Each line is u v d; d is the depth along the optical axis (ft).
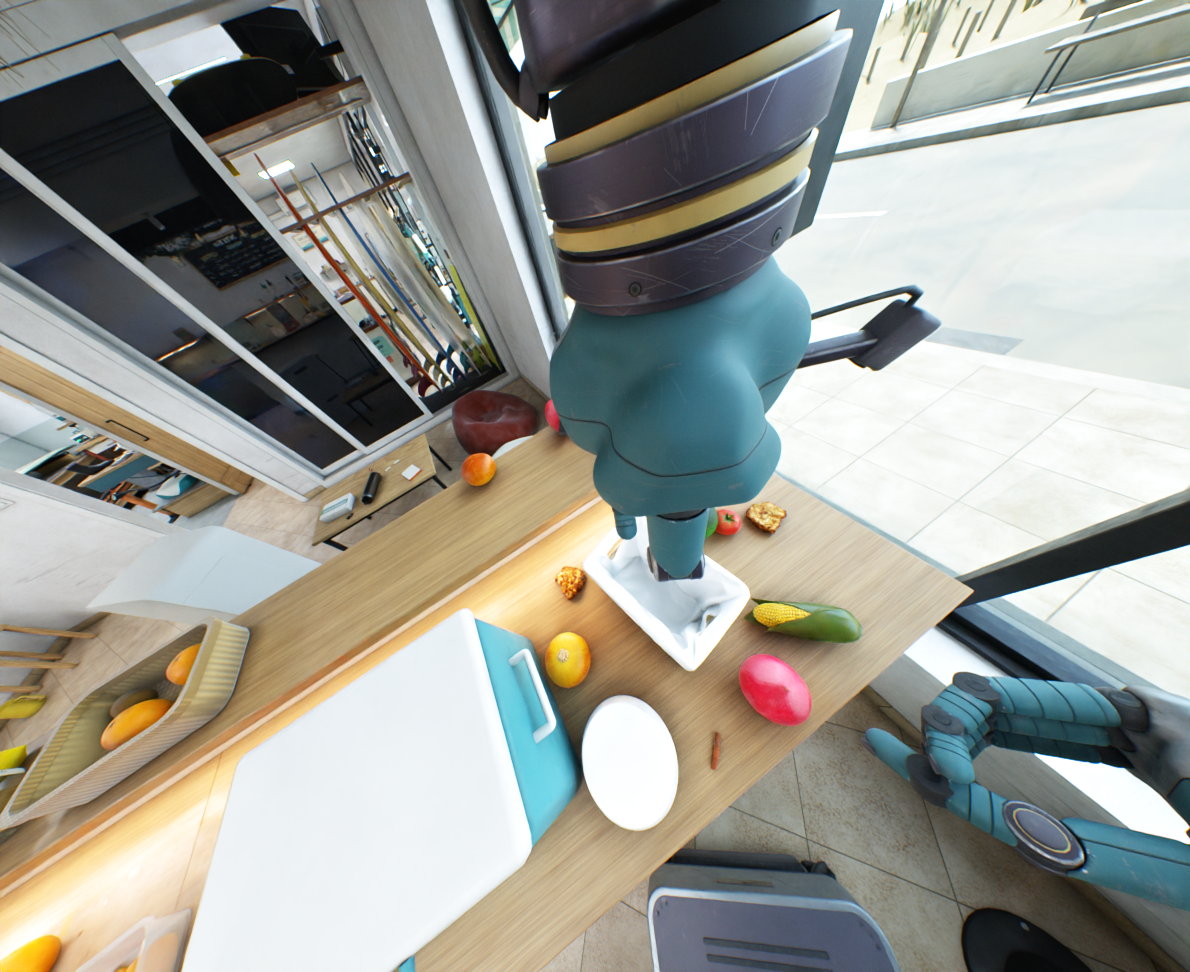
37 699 7.253
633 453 0.358
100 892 1.709
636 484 0.388
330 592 2.025
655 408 0.314
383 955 0.724
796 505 1.909
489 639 1.306
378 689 1.157
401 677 1.160
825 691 1.335
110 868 1.775
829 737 3.104
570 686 1.537
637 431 0.336
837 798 2.845
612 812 1.168
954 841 2.524
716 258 0.244
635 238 0.241
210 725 1.647
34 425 13.613
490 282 7.241
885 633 1.397
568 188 0.239
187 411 7.028
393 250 7.261
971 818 0.797
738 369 0.307
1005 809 0.764
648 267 0.253
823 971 1.900
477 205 5.149
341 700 1.174
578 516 2.387
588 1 0.169
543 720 1.325
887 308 0.412
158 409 6.770
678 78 0.184
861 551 1.637
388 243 7.150
